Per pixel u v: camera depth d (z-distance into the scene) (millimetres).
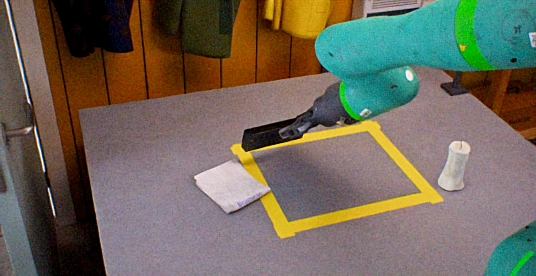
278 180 1419
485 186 1426
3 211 1376
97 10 1947
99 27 1981
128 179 1404
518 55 792
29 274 1503
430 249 1247
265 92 1755
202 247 1231
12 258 1458
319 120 1335
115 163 1453
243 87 1775
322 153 1514
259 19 2310
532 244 911
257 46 2374
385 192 1395
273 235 1266
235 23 2284
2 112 1377
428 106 1720
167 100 1701
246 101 1710
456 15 853
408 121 1651
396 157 1510
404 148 1544
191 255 1211
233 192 1363
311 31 2169
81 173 2424
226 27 2110
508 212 1351
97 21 1972
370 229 1291
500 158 1522
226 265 1192
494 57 824
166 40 2225
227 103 1698
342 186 1408
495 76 2351
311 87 1788
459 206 1363
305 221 1305
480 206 1365
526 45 770
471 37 833
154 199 1349
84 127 1576
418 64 975
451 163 1373
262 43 2373
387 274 1186
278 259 1210
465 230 1298
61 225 2512
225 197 1345
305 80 1822
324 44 1139
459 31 848
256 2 2265
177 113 1646
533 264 884
